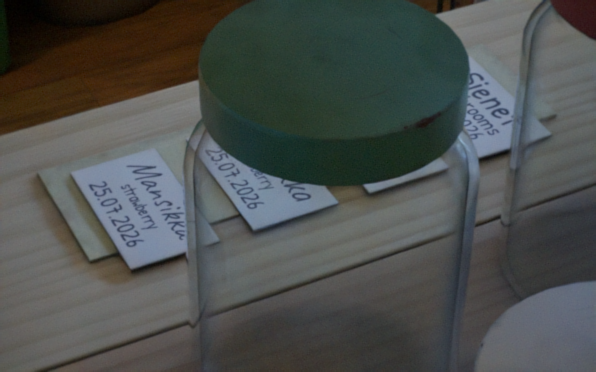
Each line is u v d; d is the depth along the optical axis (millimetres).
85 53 2208
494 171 549
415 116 367
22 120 2079
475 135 560
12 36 2242
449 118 374
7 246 513
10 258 509
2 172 545
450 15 629
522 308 351
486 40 615
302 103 371
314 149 362
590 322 347
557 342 342
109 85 2145
